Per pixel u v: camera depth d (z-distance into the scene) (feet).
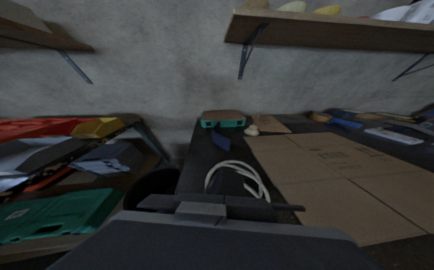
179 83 1.811
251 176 0.806
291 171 0.882
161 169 2.143
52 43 1.131
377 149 1.220
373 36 1.238
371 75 2.075
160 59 1.524
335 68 1.893
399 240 0.507
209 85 1.892
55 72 1.513
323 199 0.669
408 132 1.664
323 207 0.625
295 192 0.711
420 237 0.518
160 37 1.347
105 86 1.726
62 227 1.341
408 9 1.066
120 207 1.824
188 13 1.217
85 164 1.879
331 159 1.026
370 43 1.449
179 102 2.093
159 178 2.269
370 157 1.059
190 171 0.895
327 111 2.746
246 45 1.494
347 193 0.707
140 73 1.634
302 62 1.756
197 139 1.408
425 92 2.586
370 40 1.351
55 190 2.103
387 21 0.999
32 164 0.889
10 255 1.635
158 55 1.486
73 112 2.022
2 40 1.059
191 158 1.051
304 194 0.698
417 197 0.685
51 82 1.603
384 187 0.750
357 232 0.521
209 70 1.703
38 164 0.920
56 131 1.422
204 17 1.254
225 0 1.172
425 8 1.094
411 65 1.997
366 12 1.367
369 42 1.415
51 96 1.758
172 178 2.541
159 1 1.131
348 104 2.628
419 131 1.703
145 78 1.696
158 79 1.727
